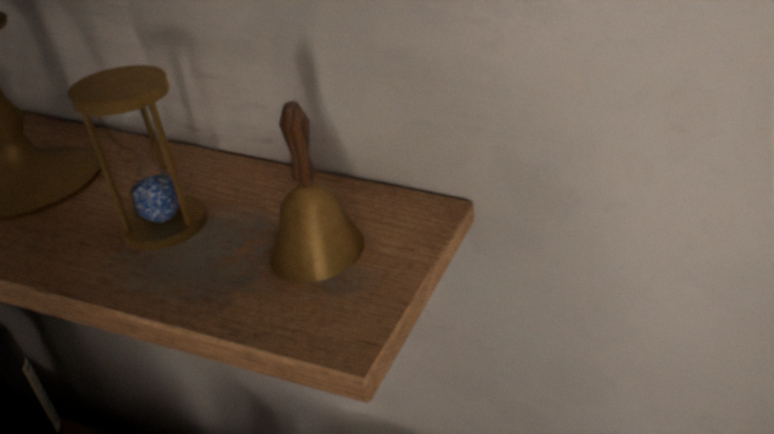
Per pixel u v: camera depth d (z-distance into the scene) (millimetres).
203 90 478
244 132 487
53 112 534
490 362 541
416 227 429
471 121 427
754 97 367
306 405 649
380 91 435
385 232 424
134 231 402
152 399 729
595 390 524
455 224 434
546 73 395
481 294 504
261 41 441
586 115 402
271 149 488
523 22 383
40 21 488
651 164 407
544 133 417
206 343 343
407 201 454
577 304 482
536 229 457
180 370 682
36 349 745
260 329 348
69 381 762
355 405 626
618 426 538
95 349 708
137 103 356
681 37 362
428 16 398
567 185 432
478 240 477
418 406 599
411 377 580
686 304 454
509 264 481
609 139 406
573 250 458
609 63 381
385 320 358
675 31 361
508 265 482
